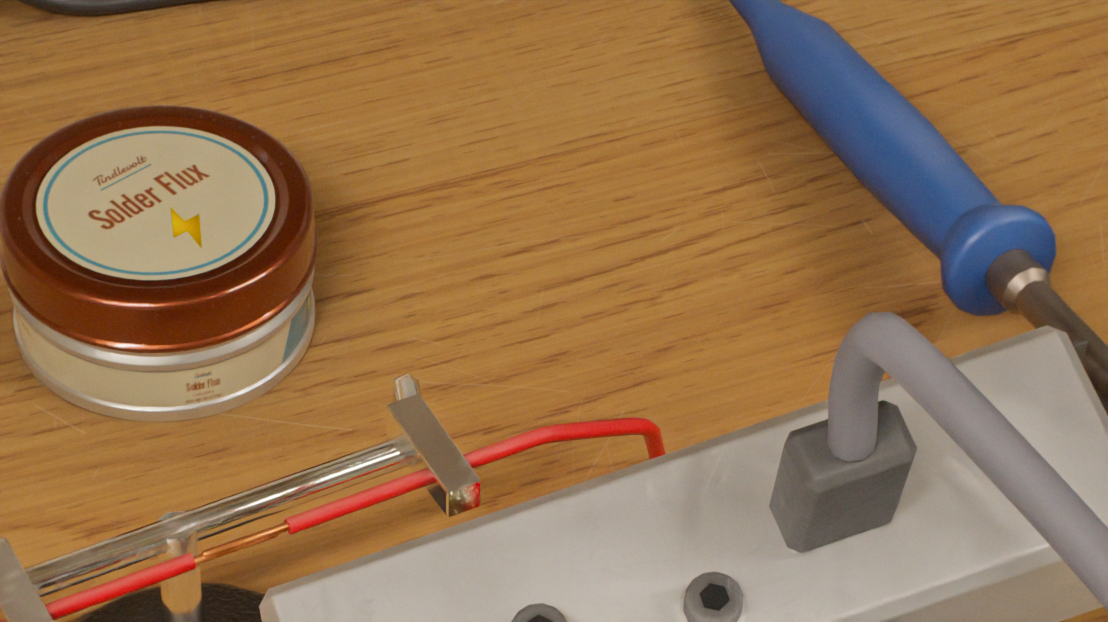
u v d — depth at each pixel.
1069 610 0.331
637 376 0.679
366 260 0.704
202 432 0.664
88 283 0.644
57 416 0.666
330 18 0.767
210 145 0.677
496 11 0.771
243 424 0.666
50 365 0.667
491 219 0.715
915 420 0.317
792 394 0.676
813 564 0.311
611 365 0.681
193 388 0.660
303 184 0.668
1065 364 0.320
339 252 0.706
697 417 0.670
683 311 0.694
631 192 0.723
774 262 0.706
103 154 0.674
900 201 0.688
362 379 0.676
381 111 0.742
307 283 0.671
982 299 0.671
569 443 0.663
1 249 0.662
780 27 0.736
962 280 0.666
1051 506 0.260
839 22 0.770
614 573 0.310
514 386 0.676
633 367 0.681
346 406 0.670
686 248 0.709
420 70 0.754
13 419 0.665
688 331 0.689
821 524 0.304
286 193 0.666
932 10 0.774
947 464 0.315
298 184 0.668
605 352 0.684
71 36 0.760
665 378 0.678
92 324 0.646
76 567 0.550
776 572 0.310
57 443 0.660
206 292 0.643
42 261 0.648
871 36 0.766
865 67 0.718
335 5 0.771
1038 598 0.323
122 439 0.661
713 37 0.765
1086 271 0.706
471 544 0.311
